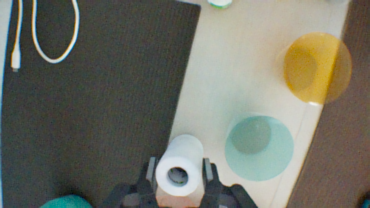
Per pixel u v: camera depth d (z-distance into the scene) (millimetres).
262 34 238
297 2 224
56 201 274
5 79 304
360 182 242
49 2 272
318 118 242
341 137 239
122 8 257
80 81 282
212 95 259
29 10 279
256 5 233
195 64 256
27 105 304
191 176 200
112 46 267
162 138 276
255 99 251
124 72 270
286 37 233
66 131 299
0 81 310
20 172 331
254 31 239
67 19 271
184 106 267
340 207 252
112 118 283
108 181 301
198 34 250
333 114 236
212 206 151
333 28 222
